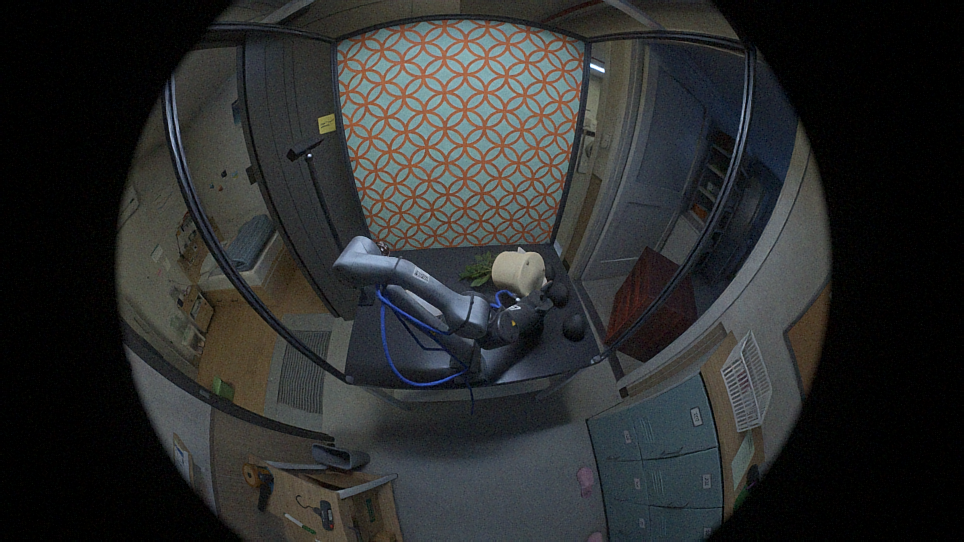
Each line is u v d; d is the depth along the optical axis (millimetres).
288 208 769
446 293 354
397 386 543
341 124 510
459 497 677
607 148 1073
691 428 260
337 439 842
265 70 251
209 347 894
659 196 1199
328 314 1517
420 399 947
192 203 79
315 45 303
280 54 239
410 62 419
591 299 1682
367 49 346
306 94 456
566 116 582
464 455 889
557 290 724
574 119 588
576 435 930
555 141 655
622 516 284
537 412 1076
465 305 366
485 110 571
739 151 89
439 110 557
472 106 558
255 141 462
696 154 881
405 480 732
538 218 902
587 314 1578
